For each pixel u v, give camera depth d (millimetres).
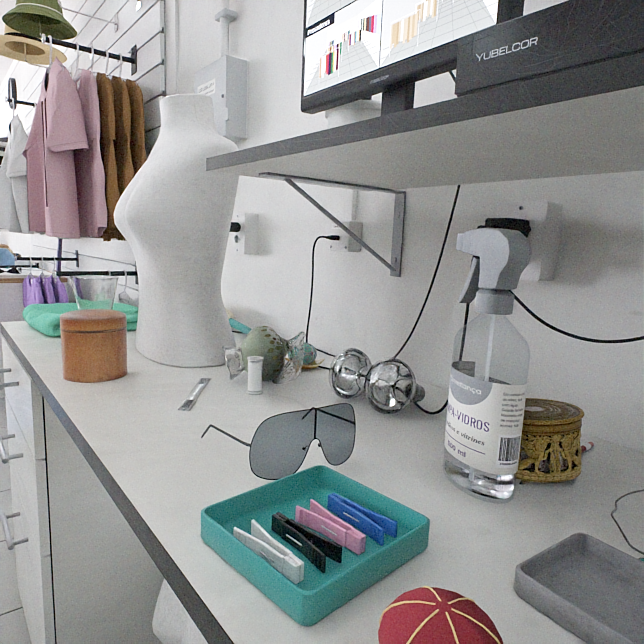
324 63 720
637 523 448
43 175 1947
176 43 1608
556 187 676
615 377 633
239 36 1306
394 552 361
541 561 364
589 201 644
